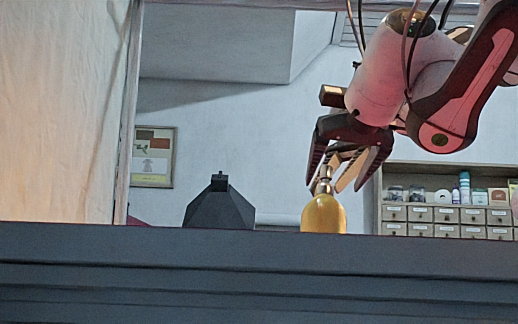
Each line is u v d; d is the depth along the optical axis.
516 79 1.946
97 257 0.664
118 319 0.661
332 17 4.290
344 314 0.663
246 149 4.469
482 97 1.141
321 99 1.389
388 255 0.666
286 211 4.383
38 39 1.641
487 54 1.102
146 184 4.391
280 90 4.561
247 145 4.475
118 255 0.664
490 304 0.670
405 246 0.668
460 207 4.202
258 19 3.830
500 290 0.669
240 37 4.020
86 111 2.054
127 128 2.495
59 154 1.834
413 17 1.216
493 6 1.080
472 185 4.421
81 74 1.978
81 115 2.018
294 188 4.417
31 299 0.675
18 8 1.508
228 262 0.663
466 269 0.663
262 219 4.282
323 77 4.586
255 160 4.453
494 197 4.264
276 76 4.467
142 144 4.458
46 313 0.662
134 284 0.668
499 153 4.489
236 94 4.551
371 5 2.607
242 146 4.473
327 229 1.451
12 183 1.527
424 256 0.666
